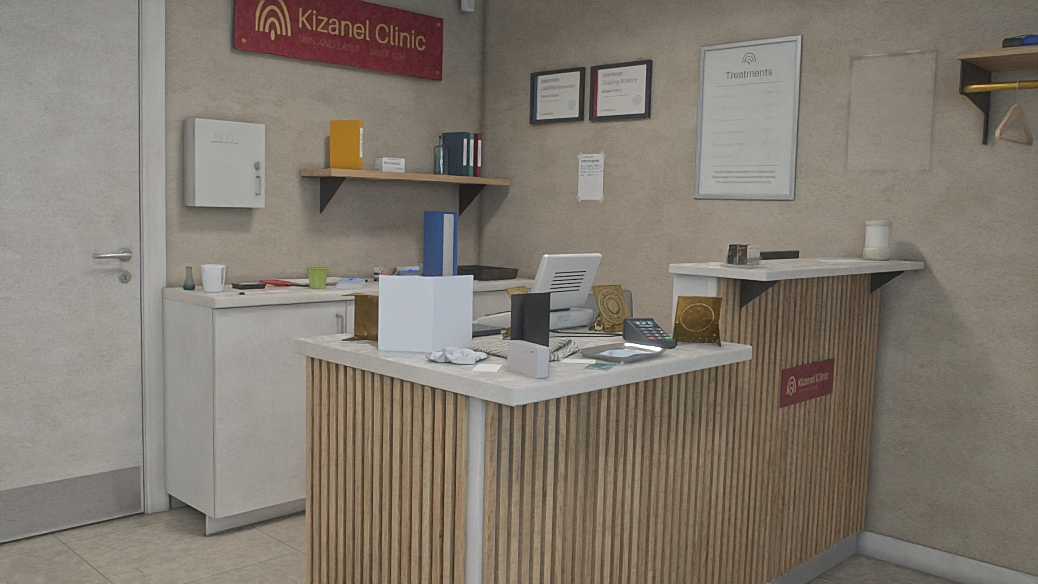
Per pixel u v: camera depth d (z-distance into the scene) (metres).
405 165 4.292
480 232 4.670
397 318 2.099
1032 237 2.848
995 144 2.913
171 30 3.422
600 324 2.517
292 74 3.815
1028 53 2.568
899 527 3.196
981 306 2.968
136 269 3.401
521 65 4.406
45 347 3.187
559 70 4.204
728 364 2.471
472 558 1.856
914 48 3.080
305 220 3.922
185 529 3.352
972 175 2.968
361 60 4.017
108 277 3.328
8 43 3.015
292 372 3.417
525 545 1.929
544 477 1.968
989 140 2.925
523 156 4.426
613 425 2.118
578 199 4.188
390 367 1.980
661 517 2.297
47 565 2.974
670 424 2.293
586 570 2.091
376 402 2.040
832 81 3.295
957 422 3.039
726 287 2.447
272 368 3.354
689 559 2.412
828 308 2.891
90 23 3.202
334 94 3.973
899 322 3.164
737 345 2.344
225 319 3.200
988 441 2.971
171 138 3.460
